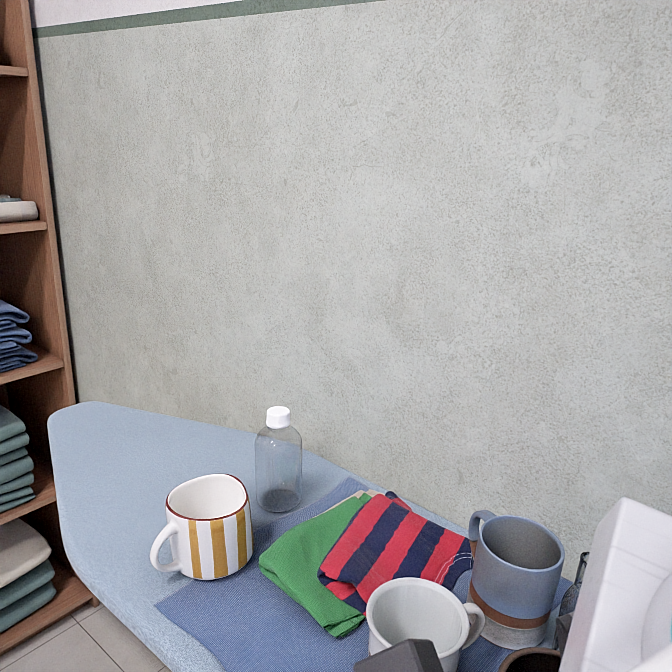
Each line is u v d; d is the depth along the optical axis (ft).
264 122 2.869
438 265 2.429
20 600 5.257
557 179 2.044
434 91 2.261
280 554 2.132
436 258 2.428
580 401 2.177
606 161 1.930
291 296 3.032
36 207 4.389
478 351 2.403
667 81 1.771
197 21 3.003
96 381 4.696
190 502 2.295
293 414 3.241
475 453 2.530
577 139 1.971
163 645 1.875
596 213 1.988
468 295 2.373
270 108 2.822
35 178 4.331
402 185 2.450
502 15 2.033
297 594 2.000
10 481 4.761
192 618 1.965
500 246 2.236
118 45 3.477
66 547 2.301
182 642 1.877
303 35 2.596
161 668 5.044
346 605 1.999
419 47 2.258
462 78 2.177
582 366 2.141
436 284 2.457
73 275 4.525
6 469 4.696
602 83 1.884
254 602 2.042
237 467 2.829
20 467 4.775
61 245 4.536
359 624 1.972
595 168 1.957
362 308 2.746
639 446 2.077
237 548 2.111
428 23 2.212
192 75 3.123
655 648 0.634
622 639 0.676
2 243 4.999
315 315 2.953
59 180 4.316
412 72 2.301
